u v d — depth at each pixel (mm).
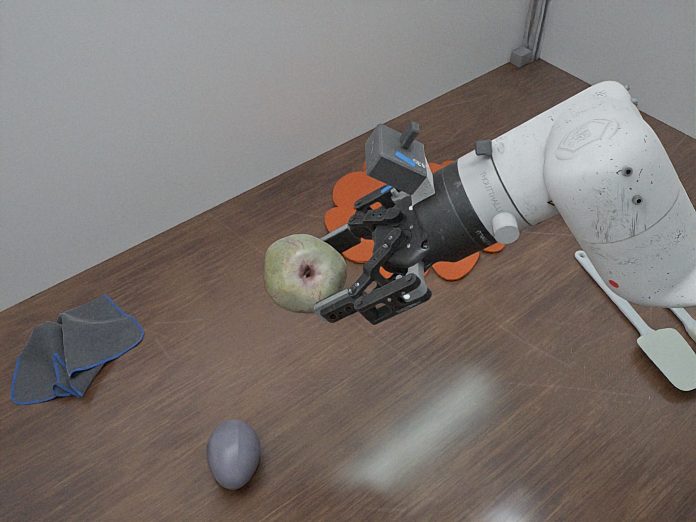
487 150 514
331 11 1012
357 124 1195
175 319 933
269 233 1046
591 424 818
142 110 904
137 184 968
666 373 847
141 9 823
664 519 739
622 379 861
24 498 760
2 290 926
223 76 955
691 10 1102
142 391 854
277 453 795
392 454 793
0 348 901
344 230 633
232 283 977
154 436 811
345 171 1147
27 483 772
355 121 1187
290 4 958
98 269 997
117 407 839
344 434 811
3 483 772
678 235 439
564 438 806
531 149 504
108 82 850
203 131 988
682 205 437
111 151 910
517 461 786
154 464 787
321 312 586
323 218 1069
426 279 979
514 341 903
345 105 1148
